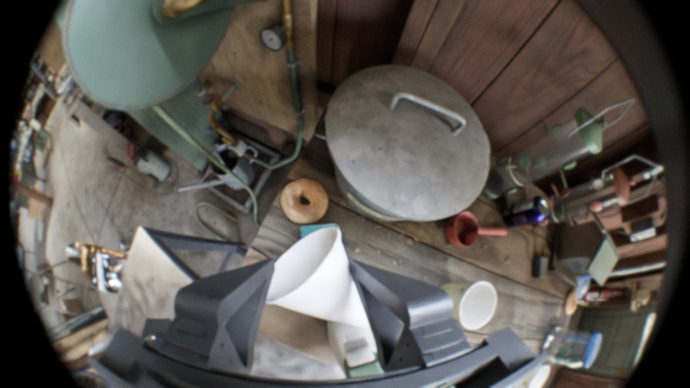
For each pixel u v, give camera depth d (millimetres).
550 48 235
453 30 338
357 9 386
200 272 981
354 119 245
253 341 77
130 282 286
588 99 247
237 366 54
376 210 297
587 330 867
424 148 236
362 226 391
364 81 269
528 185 481
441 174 234
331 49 534
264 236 362
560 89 288
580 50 183
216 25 269
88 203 873
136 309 266
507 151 561
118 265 488
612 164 279
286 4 305
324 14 427
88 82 91
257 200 1174
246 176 1077
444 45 383
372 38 451
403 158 232
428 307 65
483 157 259
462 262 390
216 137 1143
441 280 374
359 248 375
